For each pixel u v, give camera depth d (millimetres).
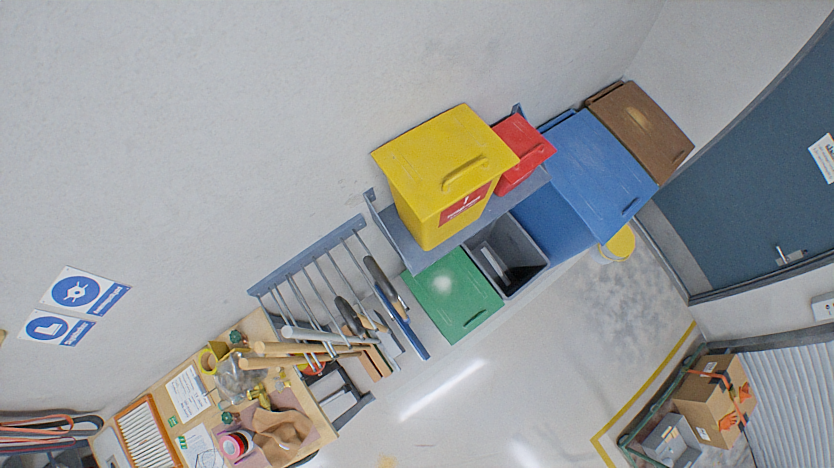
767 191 959
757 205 1056
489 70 770
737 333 1429
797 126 640
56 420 649
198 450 956
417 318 1979
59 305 415
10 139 174
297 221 847
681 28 917
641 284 1951
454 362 1885
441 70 671
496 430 1737
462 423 1765
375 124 710
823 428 615
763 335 1192
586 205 1147
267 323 1114
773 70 603
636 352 1809
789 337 941
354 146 733
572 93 1233
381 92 629
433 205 704
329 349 941
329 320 1961
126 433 944
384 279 667
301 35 406
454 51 635
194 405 1013
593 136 1247
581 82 1183
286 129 558
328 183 794
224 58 358
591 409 1724
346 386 1802
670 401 1502
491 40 662
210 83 375
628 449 1425
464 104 791
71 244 369
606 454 1611
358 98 605
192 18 276
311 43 430
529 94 1019
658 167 1190
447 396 1822
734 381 1189
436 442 1735
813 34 326
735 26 656
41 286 352
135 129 339
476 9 547
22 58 129
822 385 676
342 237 1059
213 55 342
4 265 252
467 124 766
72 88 216
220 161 511
